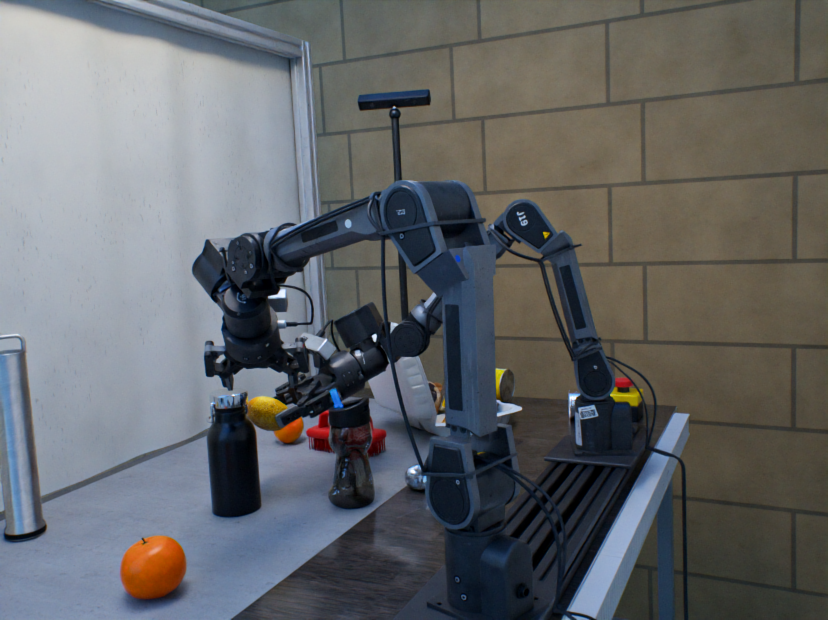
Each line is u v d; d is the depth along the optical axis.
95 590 0.980
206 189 1.712
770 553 1.963
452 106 2.182
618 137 1.997
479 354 0.773
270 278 0.989
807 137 1.814
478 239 0.808
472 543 0.787
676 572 2.071
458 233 0.819
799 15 1.792
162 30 1.585
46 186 1.344
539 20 2.048
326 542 1.086
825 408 1.868
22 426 1.139
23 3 1.306
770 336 1.900
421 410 1.498
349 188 2.358
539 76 2.065
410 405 1.502
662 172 1.961
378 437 1.463
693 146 1.922
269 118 1.911
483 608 0.792
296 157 2.005
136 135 1.530
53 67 1.357
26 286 1.313
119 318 1.497
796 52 1.803
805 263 1.848
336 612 0.895
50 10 1.352
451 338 0.777
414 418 1.580
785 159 1.839
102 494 1.331
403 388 1.496
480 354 0.774
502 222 1.279
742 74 1.856
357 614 0.888
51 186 1.352
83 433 1.414
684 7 1.893
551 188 2.088
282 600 0.929
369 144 2.310
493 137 2.141
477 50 2.130
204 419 1.717
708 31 1.877
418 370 1.477
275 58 1.933
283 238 0.906
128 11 1.484
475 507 0.765
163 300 1.590
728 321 1.937
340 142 2.352
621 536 1.069
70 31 1.389
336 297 2.427
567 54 2.027
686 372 1.996
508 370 1.828
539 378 2.170
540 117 2.078
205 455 1.523
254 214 1.869
